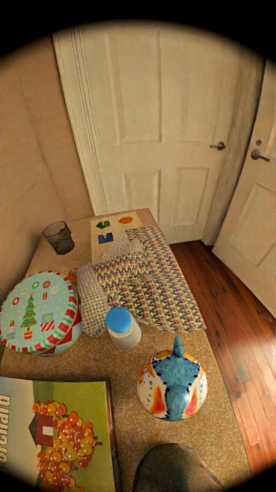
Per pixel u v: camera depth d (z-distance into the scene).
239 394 0.600
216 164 0.894
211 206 1.186
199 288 1.123
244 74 0.398
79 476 0.091
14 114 0.359
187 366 0.160
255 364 0.692
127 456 0.137
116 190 0.970
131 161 0.832
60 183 0.783
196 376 0.149
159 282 0.330
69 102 0.464
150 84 0.501
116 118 0.628
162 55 0.382
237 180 0.904
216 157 0.853
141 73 0.454
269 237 0.763
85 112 0.518
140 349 0.260
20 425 0.130
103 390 0.175
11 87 0.298
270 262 0.805
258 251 0.876
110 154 0.778
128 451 0.142
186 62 0.409
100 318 0.295
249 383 0.628
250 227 0.877
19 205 0.444
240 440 0.129
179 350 0.158
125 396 0.205
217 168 0.919
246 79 0.408
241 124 0.608
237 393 0.607
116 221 0.540
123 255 0.376
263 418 0.472
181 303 0.313
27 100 0.412
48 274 0.304
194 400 0.131
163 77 0.473
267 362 0.681
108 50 0.349
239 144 0.704
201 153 0.828
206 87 0.509
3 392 0.161
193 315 0.293
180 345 0.169
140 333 0.270
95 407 0.159
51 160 0.670
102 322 0.294
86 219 0.594
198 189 1.048
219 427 0.152
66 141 0.615
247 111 0.538
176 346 0.170
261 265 0.882
